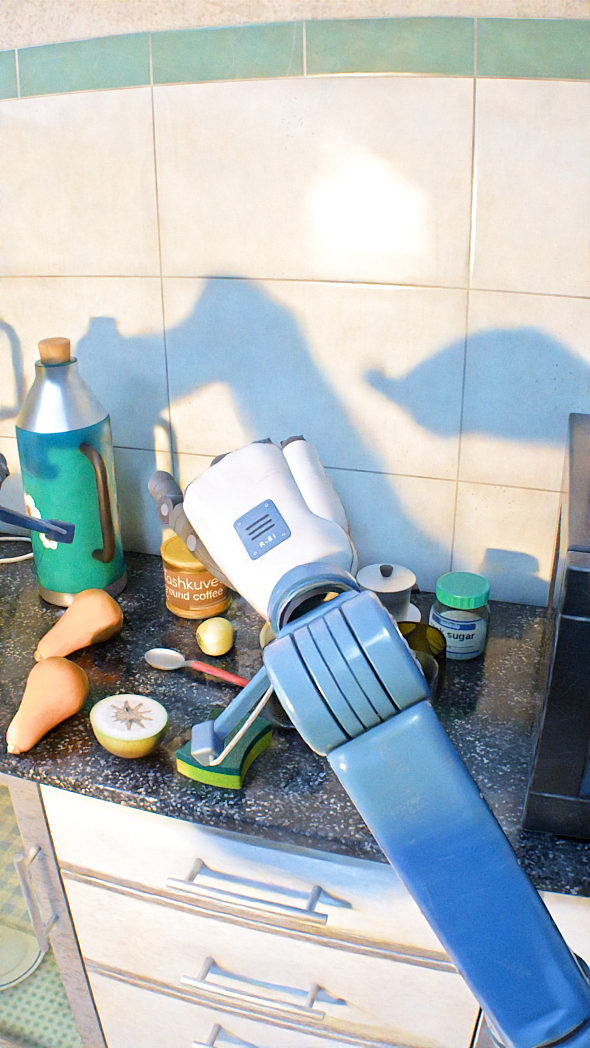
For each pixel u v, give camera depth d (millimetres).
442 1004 857
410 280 1023
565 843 741
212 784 830
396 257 1016
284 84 968
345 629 501
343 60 936
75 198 1109
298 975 906
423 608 1130
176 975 979
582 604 635
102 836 902
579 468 798
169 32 979
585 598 633
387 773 496
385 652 489
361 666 490
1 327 1227
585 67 859
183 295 1121
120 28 997
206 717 931
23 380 1253
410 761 495
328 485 637
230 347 1131
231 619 1116
